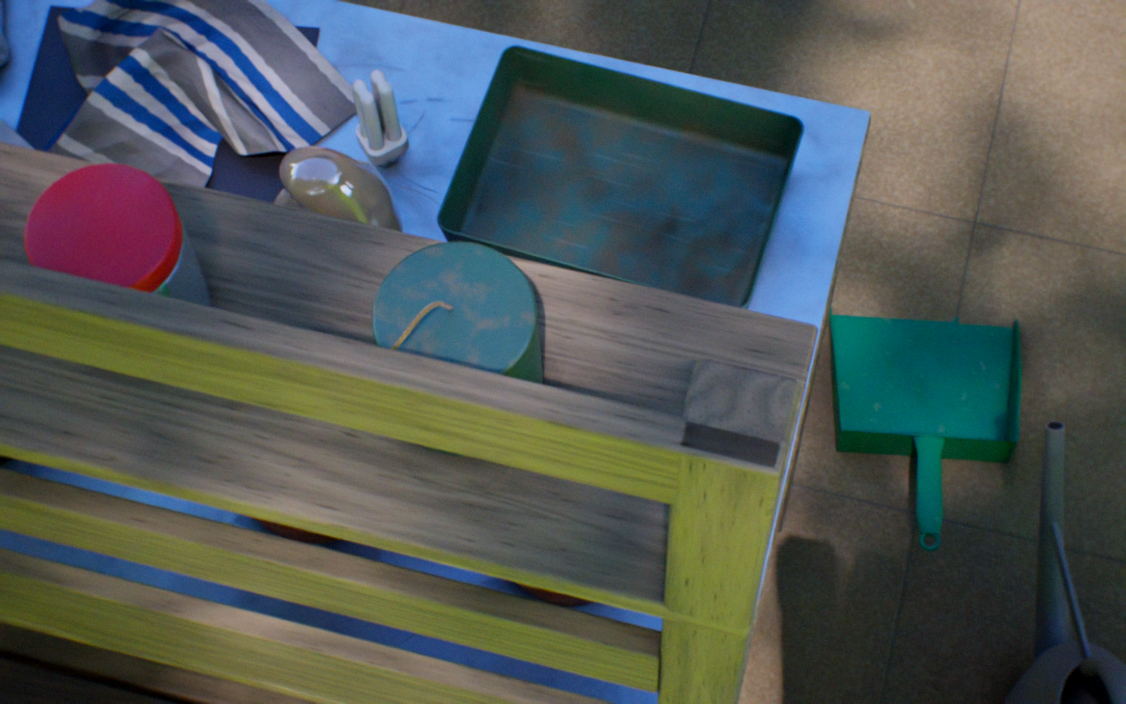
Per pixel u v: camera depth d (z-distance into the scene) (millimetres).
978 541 2230
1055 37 2527
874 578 2214
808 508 2253
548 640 1042
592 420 765
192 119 1498
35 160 1057
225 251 1030
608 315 1008
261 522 1326
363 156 1497
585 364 996
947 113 2481
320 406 816
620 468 789
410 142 1501
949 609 2196
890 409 2303
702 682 1036
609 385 990
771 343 998
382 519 962
